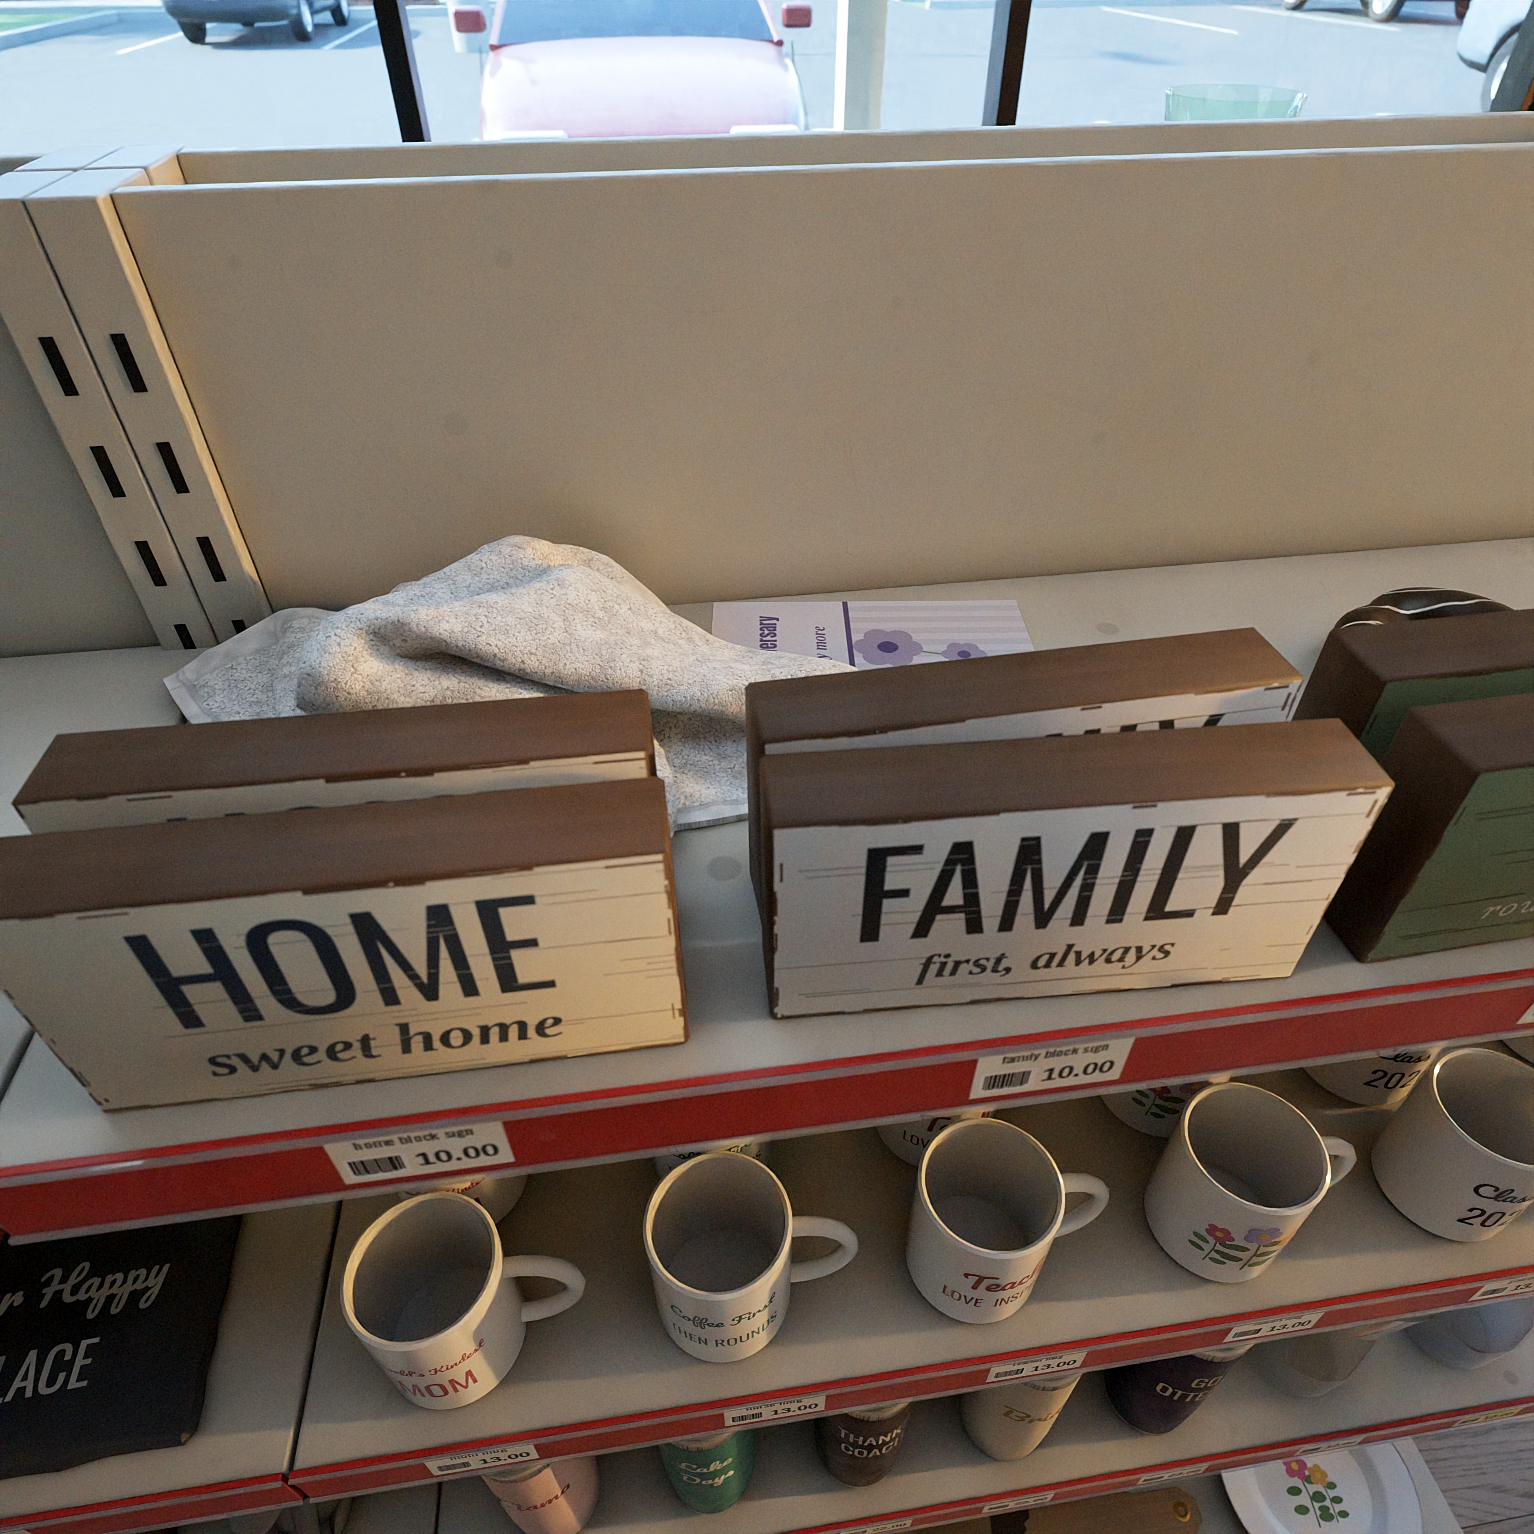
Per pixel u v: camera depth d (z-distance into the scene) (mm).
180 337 456
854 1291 605
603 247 457
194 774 316
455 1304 594
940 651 542
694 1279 604
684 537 559
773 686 351
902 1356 578
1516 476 614
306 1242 628
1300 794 311
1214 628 561
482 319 470
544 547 500
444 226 443
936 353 512
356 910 288
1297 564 616
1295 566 614
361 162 499
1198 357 534
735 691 446
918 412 531
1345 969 380
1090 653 366
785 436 529
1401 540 633
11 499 492
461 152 502
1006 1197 625
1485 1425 1242
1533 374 569
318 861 287
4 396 462
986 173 460
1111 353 525
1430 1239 628
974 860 316
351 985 309
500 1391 565
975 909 332
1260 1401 850
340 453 501
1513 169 494
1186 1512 1047
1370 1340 886
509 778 326
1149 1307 598
